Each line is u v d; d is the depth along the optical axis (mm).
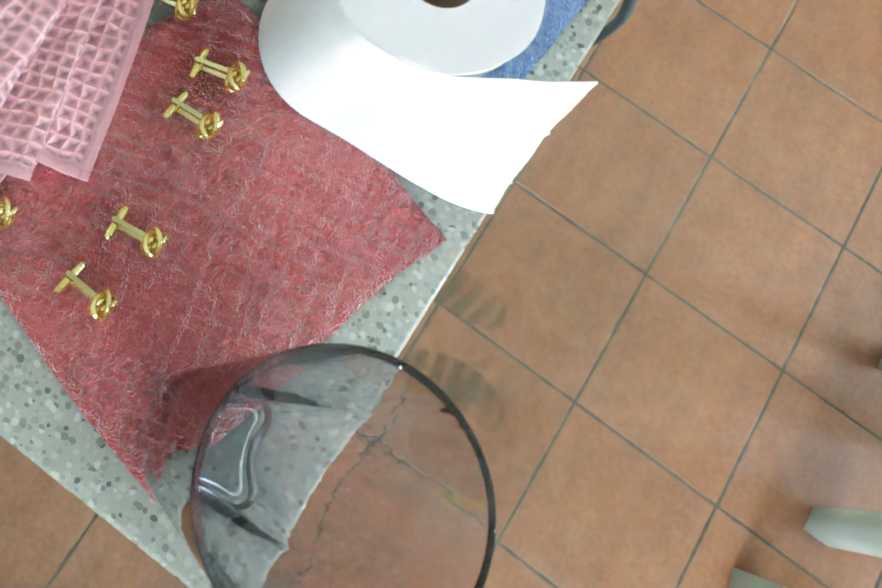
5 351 367
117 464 358
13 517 1168
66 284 367
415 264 387
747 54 1415
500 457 1225
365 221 389
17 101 380
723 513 1223
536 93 332
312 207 389
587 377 1262
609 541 1204
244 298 377
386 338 378
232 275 379
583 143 1357
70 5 394
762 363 1283
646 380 1266
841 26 1438
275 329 374
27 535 1163
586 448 1236
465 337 1267
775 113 1390
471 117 343
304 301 378
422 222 390
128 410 362
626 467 1232
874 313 1313
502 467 1222
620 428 1246
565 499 1216
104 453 359
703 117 1381
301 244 385
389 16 320
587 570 1193
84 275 375
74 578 1152
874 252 1338
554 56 418
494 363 1259
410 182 397
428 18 322
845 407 1273
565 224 1321
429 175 384
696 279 1310
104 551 1163
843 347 1296
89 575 1154
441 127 352
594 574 1192
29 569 1152
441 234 389
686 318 1294
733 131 1377
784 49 1421
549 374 1260
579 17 424
